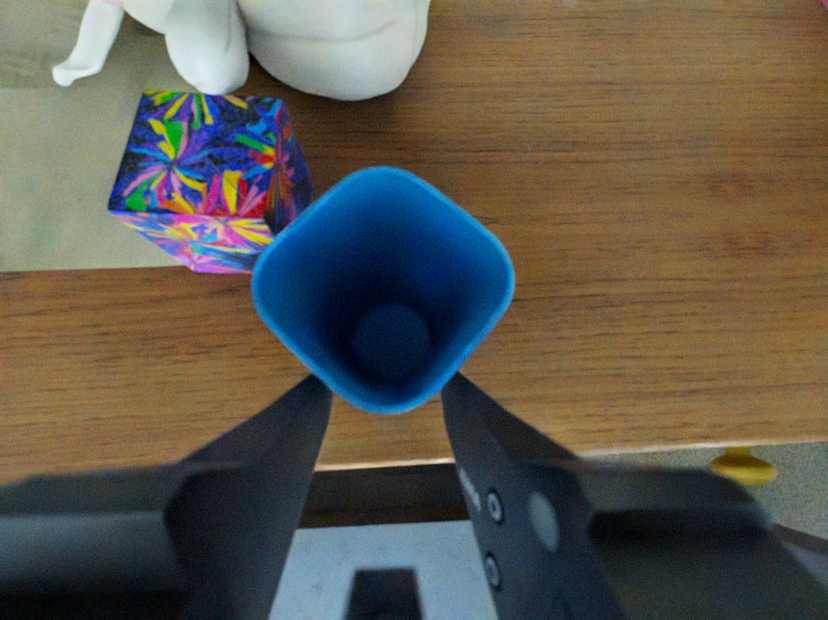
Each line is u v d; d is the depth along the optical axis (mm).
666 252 209
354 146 224
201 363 183
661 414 182
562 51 253
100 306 189
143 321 188
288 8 159
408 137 227
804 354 194
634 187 222
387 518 616
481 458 85
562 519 53
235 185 140
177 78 234
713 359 192
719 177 226
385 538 580
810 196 224
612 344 192
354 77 183
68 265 195
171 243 161
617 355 191
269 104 152
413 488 694
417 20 191
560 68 248
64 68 214
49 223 201
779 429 182
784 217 219
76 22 245
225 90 150
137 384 179
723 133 236
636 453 935
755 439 181
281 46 175
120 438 171
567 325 195
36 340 183
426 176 219
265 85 236
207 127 147
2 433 170
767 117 241
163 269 197
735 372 190
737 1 274
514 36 256
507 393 183
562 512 53
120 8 207
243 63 150
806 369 192
